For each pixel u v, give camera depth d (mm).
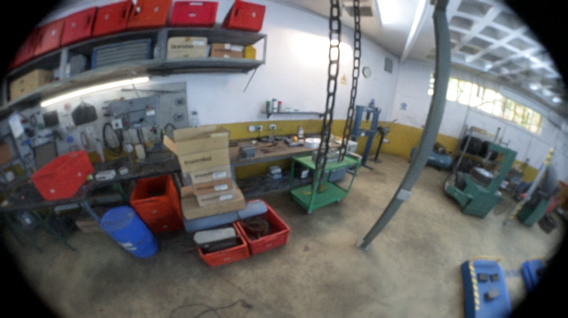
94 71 646
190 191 1459
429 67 2748
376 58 2738
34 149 541
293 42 1845
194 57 1076
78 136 1051
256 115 2224
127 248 926
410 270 1032
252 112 2172
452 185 2035
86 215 1062
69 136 962
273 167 2568
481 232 1198
